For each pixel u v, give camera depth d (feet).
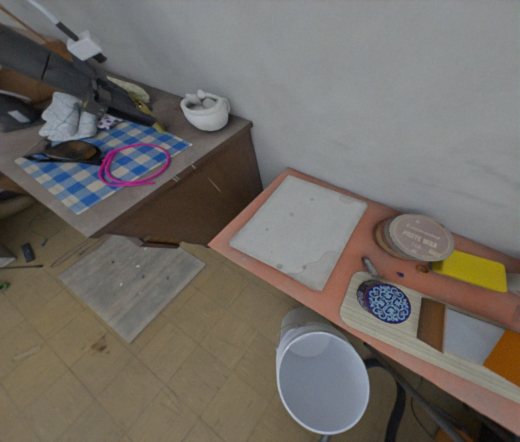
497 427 2.036
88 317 2.958
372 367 2.582
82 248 3.567
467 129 0.664
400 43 0.547
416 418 2.143
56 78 0.737
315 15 0.587
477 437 2.230
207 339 2.781
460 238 1.251
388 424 2.263
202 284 3.189
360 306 1.043
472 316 0.949
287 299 3.046
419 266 1.144
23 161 1.088
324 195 1.411
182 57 1.060
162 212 1.193
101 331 2.856
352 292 1.081
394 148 0.897
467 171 0.813
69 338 2.816
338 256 1.165
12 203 3.874
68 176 1.017
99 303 3.047
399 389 2.403
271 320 2.895
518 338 0.829
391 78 0.639
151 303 3.035
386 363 2.188
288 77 0.835
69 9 1.179
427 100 0.645
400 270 1.149
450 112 0.643
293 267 1.134
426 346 0.944
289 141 1.283
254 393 2.464
